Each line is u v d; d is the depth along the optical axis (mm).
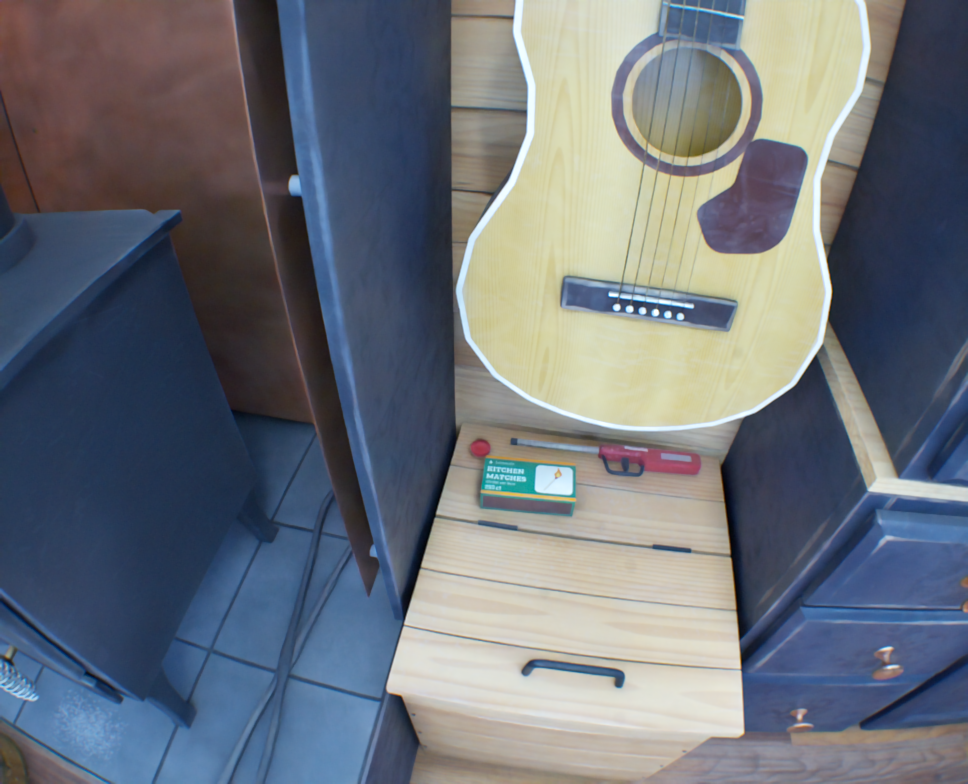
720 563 639
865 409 428
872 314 436
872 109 426
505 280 469
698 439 758
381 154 351
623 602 603
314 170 269
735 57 323
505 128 520
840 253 506
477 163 551
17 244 354
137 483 422
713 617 586
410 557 620
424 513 669
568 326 487
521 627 580
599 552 653
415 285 490
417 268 488
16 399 286
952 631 484
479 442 773
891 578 425
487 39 462
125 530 408
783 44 309
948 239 324
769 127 348
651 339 480
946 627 479
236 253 634
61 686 512
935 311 340
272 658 582
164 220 396
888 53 386
